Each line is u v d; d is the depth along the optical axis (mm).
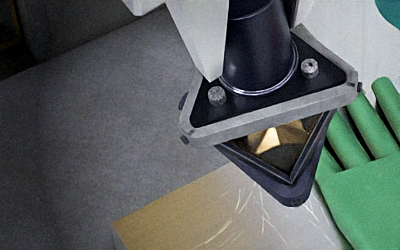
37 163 1910
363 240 707
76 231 1817
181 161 1921
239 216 743
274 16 407
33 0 1950
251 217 743
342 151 760
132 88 2032
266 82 436
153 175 1899
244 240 730
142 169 1907
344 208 721
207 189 757
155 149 1937
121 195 1869
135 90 2029
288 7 420
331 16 1702
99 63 2072
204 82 448
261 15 400
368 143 771
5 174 1892
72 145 1939
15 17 2038
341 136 766
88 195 1867
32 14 1971
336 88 443
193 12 359
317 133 457
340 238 733
